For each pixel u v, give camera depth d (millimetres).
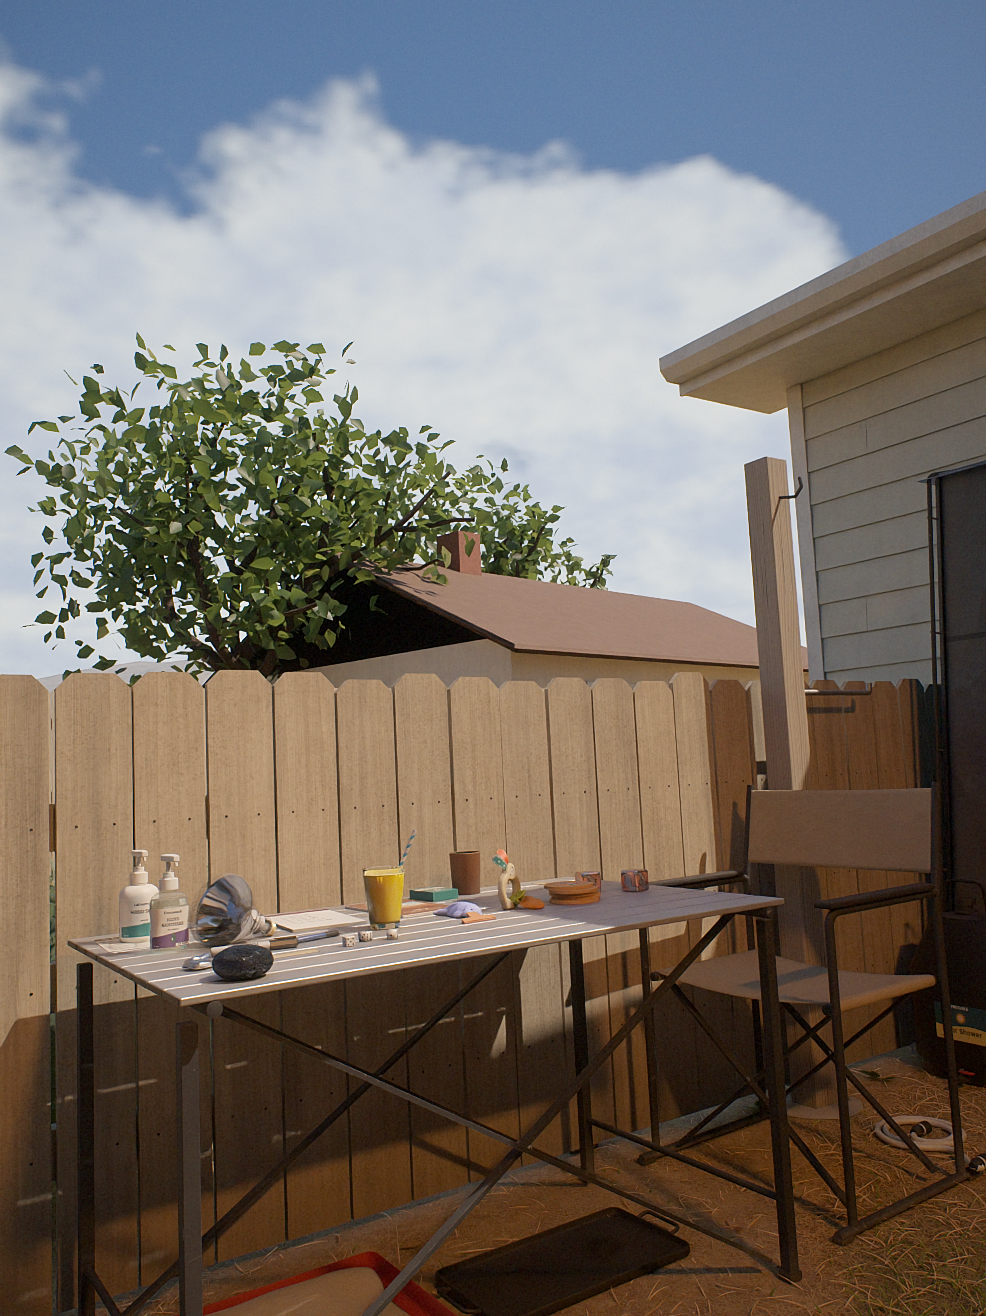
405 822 2364
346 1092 2211
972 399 4363
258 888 2156
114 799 2014
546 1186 2390
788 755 2906
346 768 2297
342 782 2288
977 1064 2907
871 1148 2530
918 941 3363
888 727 3404
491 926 1795
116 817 2012
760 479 3010
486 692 2530
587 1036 2584
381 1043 2269
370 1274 1910
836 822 2651
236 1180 2062
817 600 5001
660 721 2840
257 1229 2074
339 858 2278
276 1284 1915
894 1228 2098
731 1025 2859
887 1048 3215
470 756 2483
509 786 2537
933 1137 2580
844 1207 2210
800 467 5102
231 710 2167
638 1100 2649
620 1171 2455
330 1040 2204
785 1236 1914
